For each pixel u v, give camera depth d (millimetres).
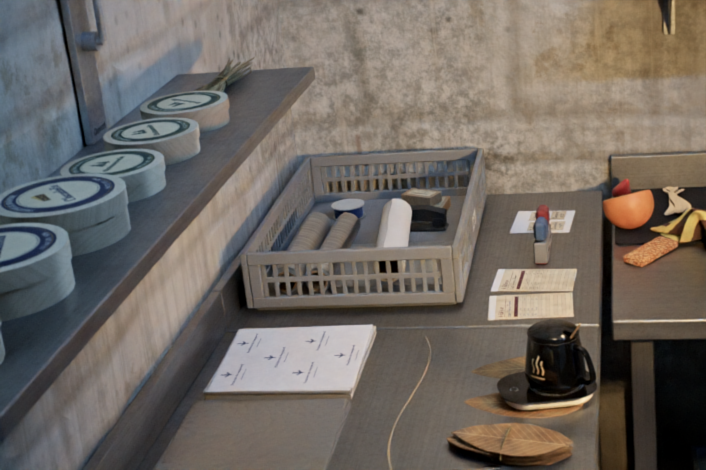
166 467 1891
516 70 2830
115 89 1952
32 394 1110
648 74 2781
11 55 1626
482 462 1836
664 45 2754
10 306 1240
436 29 2832
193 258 2288
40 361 1145
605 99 2817
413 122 2918
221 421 2007
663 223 2630
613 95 2810
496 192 2939
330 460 1885
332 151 2981
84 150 1799
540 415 1945
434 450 1881
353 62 2893
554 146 2876
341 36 2876
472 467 1826
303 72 2113
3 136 1595
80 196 1425
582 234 2631
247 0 2670
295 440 1926
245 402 2060
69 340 1188
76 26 1779
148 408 1969
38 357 1154
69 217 1379
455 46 2837
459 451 1869
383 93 2906
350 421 1990
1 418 1055
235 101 1975
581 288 2375
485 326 2269
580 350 1922
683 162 2803
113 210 1412
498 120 2880
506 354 2152
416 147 2939
